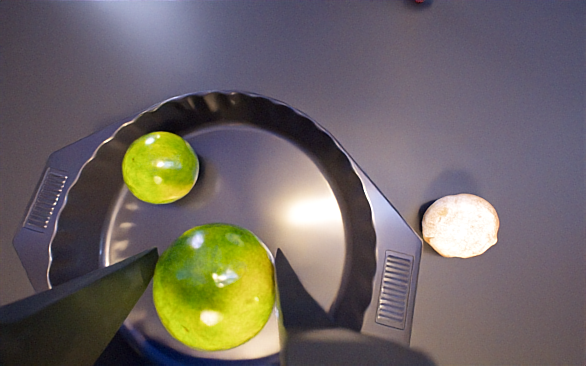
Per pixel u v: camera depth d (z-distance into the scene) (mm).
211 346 99
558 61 247
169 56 268
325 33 265
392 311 165
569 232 214
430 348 200
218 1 280
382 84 250
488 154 231
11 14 289
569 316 201
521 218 218
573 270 208
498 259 212
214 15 276
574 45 250
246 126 241
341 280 209
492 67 249
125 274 100
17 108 263
